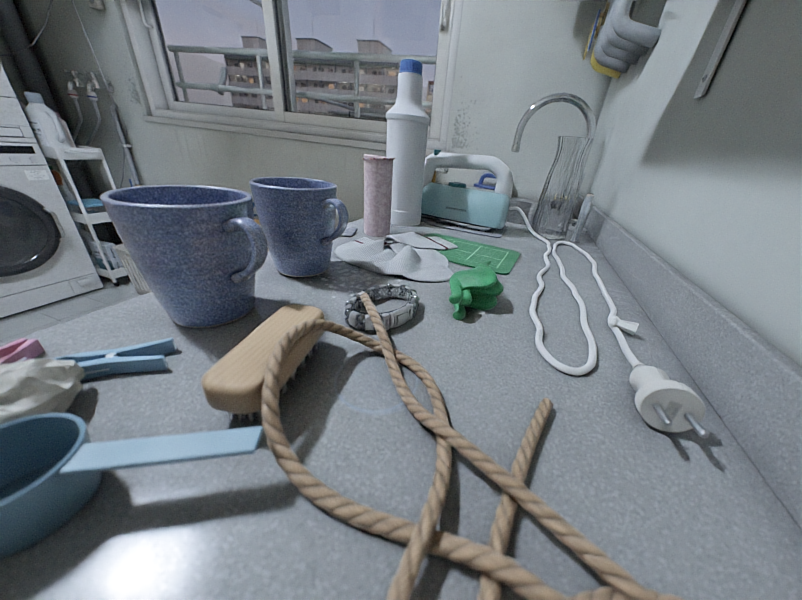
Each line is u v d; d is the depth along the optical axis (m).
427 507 0.129
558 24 1.001
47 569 0.111
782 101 0.249
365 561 0.122
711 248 0.292
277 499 0.139
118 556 0.116
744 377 0.205
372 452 0.165
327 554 0.123
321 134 1.443
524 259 0.507
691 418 0.185
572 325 0.318
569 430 0.193
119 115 1.708
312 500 0.137
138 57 1.579
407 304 0.287
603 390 0.231
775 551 0.142
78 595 0.106
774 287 0.214
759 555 0.140
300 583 0.114
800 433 0.162
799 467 0.158
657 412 0.187
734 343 0.220
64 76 1.759
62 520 0.121
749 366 0.203
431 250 0.475
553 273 0.459
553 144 1.146
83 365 0.185
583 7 0.965
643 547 0.137
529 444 0.171
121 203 0.186
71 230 1.651
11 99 1.369
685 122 0.409
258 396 0.159
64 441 0.139
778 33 0.273
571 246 0.619
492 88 1.132
